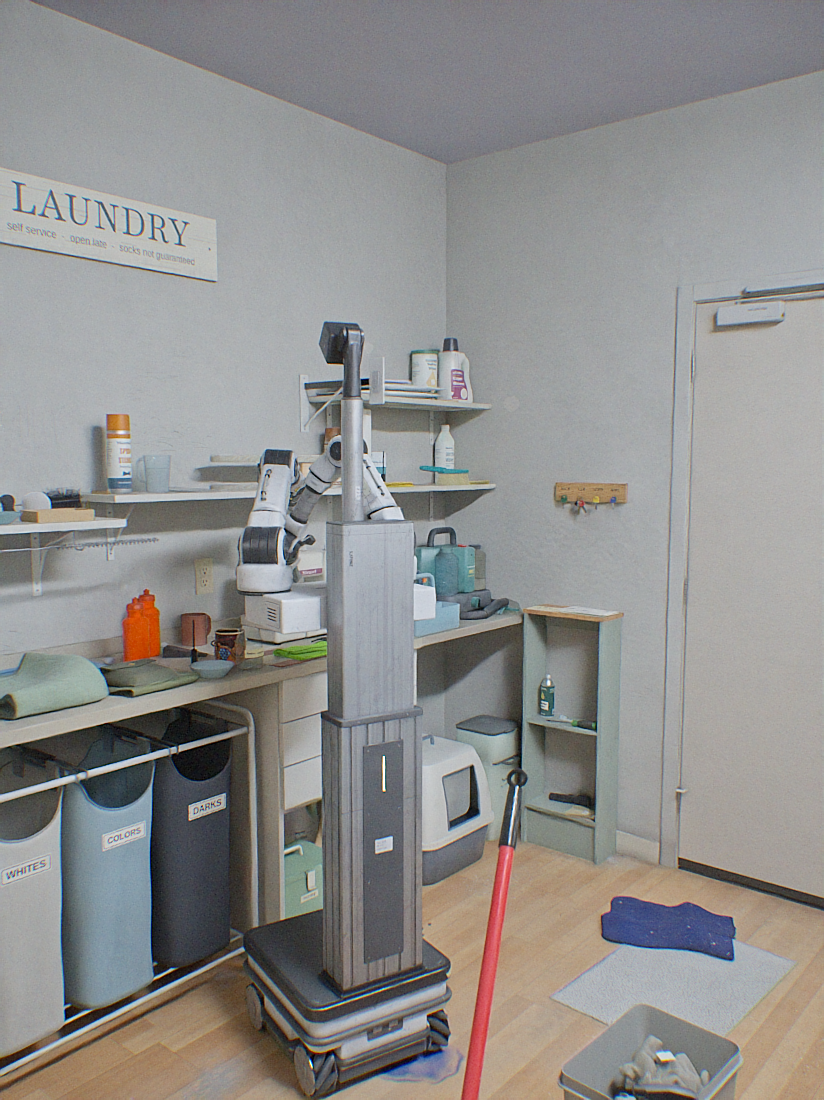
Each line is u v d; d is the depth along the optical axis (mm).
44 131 2552
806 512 3080
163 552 2942
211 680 2479
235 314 3093
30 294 2554
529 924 3061
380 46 2768
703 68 2922
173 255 2875
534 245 3643
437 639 3262
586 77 2991
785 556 3135
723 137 3148
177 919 2580
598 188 3452
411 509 3856
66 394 2655
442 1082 2283
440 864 3344
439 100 3183
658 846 3509
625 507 3490
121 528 2745
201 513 3044
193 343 2973
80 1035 2469
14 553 2570
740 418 3192
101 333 2725
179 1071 2323
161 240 2838
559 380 3622
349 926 2198
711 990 2672
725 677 3302
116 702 2253
